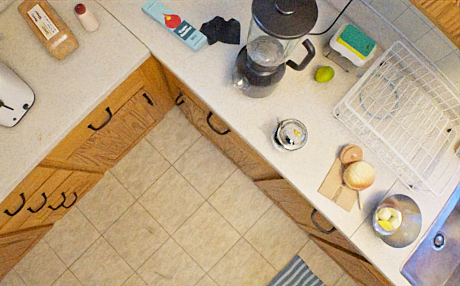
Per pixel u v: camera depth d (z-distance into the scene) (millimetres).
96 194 1794
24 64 972
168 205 1766
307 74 924
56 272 1719
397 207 830
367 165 791
